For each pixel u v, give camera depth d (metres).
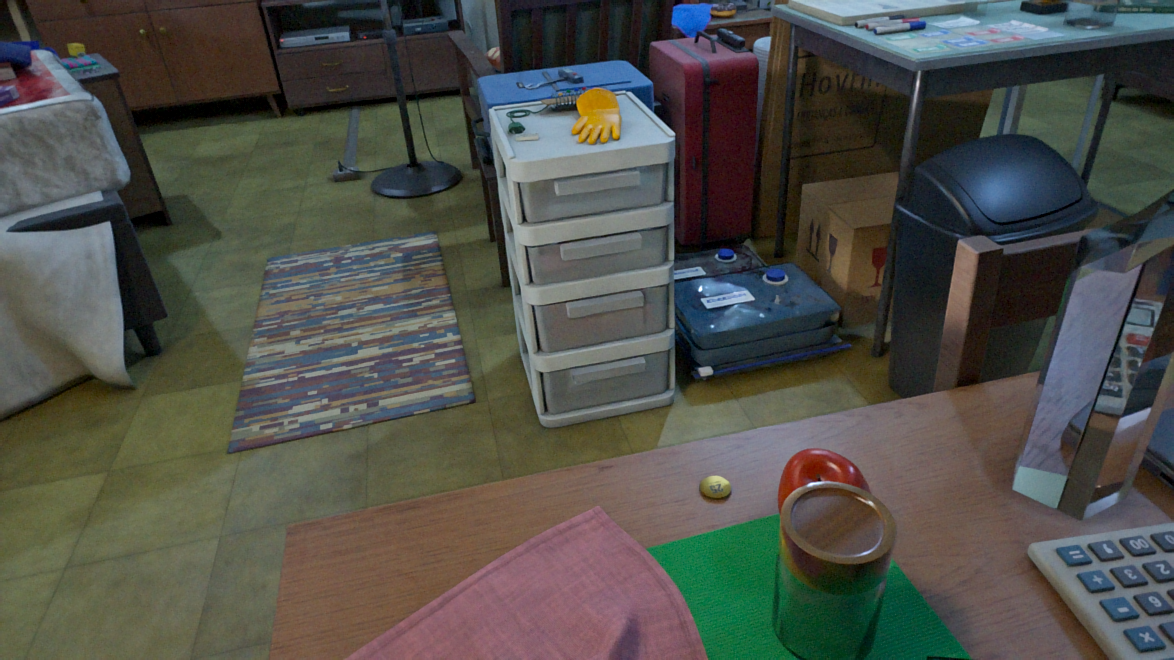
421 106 4.354
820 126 2.468
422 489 1.714
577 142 1.581
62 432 1.967
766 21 3.065
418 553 0.577
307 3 4.447
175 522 1.671
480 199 3.133
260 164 3.660
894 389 1.907
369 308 2.414
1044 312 0.720
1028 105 3.752
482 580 0.548
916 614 0.504
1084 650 0.479
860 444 0.651
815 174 2.577
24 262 1.896
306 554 0.583
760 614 0.511
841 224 2.074
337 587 0.554
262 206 3.204
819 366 2.022
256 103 4.617
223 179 3.512
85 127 2.009
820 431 0.668
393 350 2.199
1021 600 0.513
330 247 2.823
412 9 4.590
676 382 1.998
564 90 2.285
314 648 0.512
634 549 0.562
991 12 1.937
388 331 2.290
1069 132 3.401
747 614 0.511
